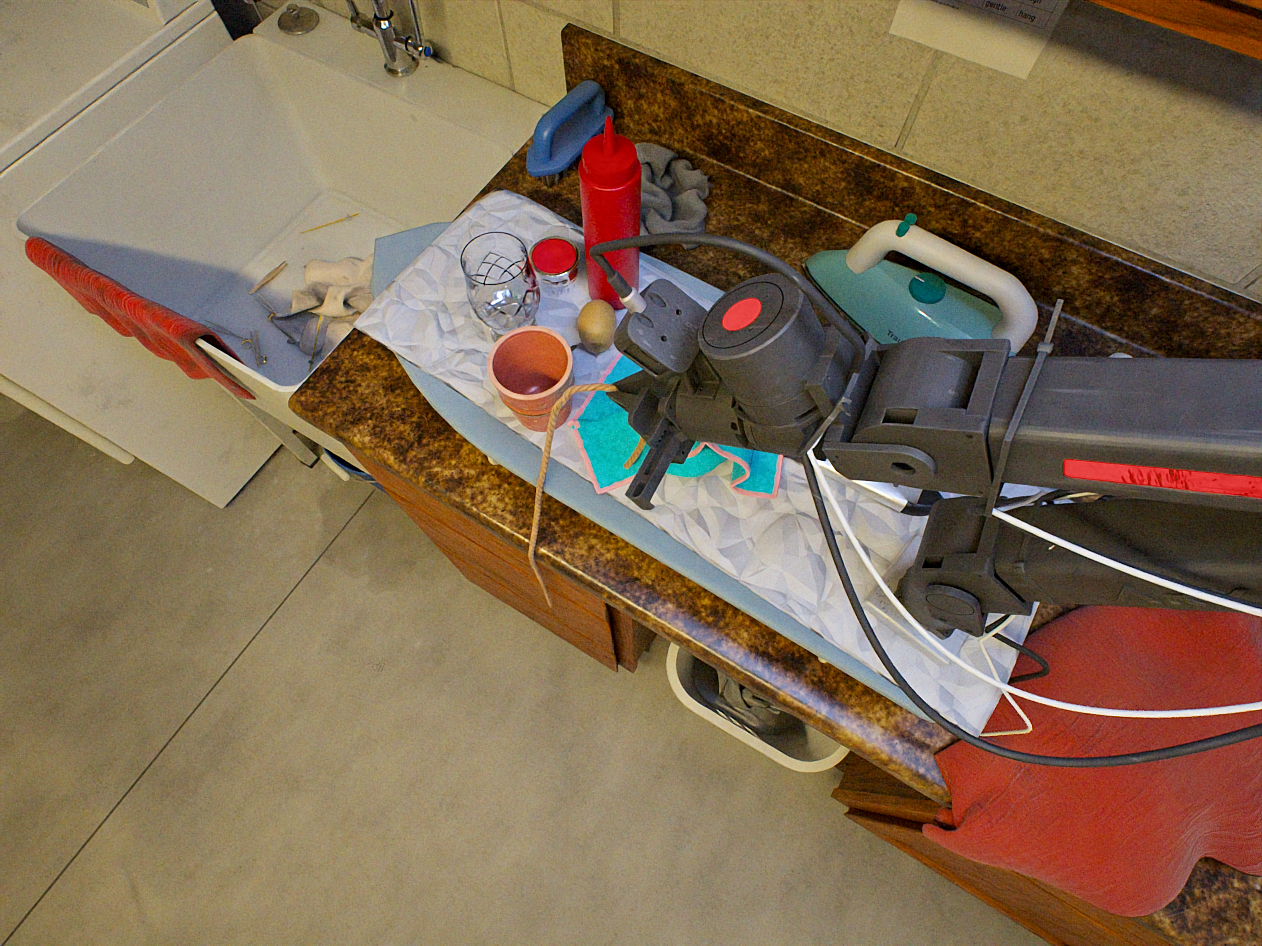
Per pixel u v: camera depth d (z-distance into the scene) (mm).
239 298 1288
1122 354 793
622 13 863
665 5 823
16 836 1424
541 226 757
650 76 891
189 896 1382
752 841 1426
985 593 450
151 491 1734
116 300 904
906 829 1019
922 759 644
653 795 1460
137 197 1088
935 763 643
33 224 983
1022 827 593
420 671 1560
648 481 457
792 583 597
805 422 376
